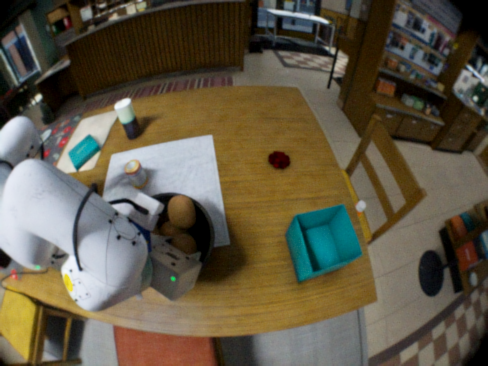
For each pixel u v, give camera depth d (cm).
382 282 103.9
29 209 9.8
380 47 110.4
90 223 13.8
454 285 84.7
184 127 69.3
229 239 47.5
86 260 13.0
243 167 59.1
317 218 43.7
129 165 50.1
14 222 9.1
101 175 58.3
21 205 9.4
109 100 227.9
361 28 122.1
